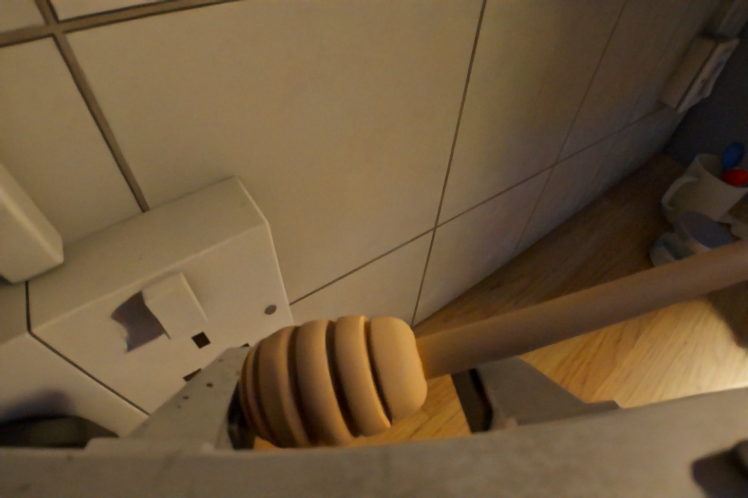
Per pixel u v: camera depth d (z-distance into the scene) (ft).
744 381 1.064
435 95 0.527
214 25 0.289
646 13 0.767
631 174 1.859
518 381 0.249
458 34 0.471
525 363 0.268
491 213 0.948
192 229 0.346
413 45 0.439
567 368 1.082
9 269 0.267
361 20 0.373
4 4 0.195
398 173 0.599
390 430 0.937
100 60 0.251
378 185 0.587
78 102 0.259
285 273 0.586
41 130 0.254
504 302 1.240
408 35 0.424
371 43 0.402
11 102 0.229
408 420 0.958
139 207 0.354
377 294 0.841
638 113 1.242
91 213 0.323
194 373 0.437
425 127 0.563
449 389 1.024
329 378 0.224
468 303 1.229
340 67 0.400
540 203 1.155
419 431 0.940
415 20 0.415
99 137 0.287
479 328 0.255
